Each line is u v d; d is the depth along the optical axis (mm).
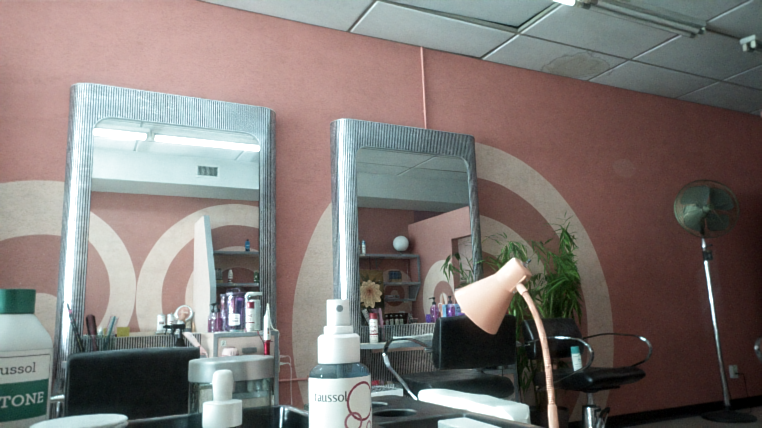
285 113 3973
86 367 2137
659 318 5283
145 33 3640
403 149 4183
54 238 3216
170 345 3250
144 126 3407
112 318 3098
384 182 4076
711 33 4553
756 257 6100
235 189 3585
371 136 4081
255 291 3530
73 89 3310
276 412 609
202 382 498
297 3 3890
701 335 5498
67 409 2111
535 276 4561
